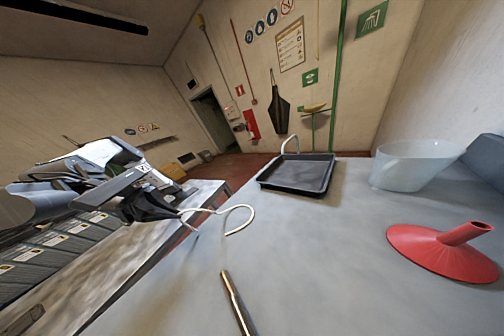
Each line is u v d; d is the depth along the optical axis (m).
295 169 0.538
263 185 0.475
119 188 0.181
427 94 0.619
